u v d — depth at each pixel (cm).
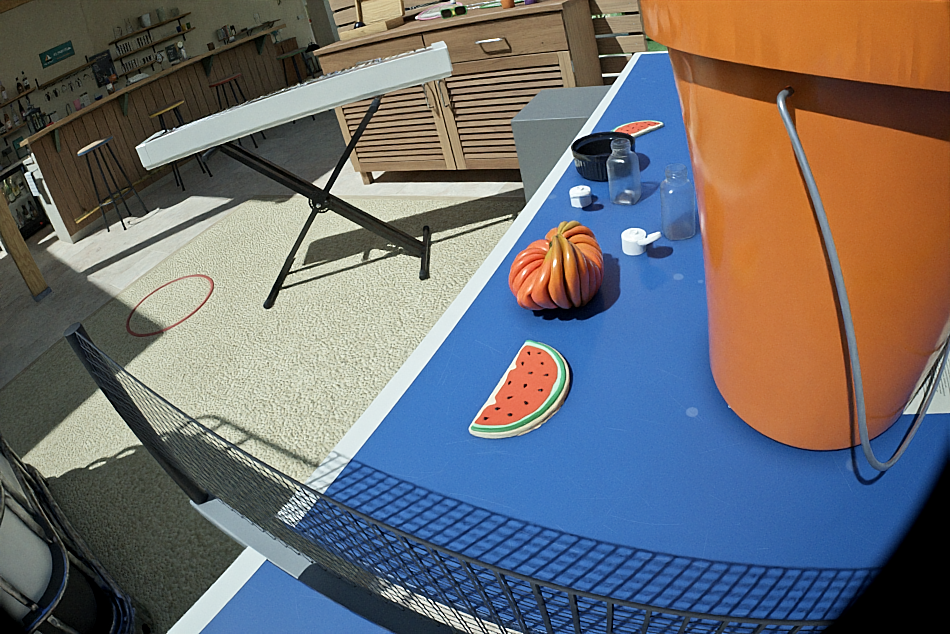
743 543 20.2
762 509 21.6
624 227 53.8
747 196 20.2
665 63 111.4
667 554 21.8
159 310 232.2
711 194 23.7
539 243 46.9
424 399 39.3
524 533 26.3
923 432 18.9
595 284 42.4
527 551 25.1
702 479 25.3
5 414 172.3
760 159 18.4
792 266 19.0
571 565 23.4
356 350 170.4
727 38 16.1
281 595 25.0
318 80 185.4
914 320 15.2
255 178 391.8
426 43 236.9
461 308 48.9
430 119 259.4
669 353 35.9
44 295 294.6
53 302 280.9
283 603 24.4
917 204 12.8
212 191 395.8
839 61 12.2
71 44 551.8
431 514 29.3
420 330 171.9
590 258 43.4
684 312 39.3
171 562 100.3
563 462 30.4
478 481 30.9
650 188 59.8
